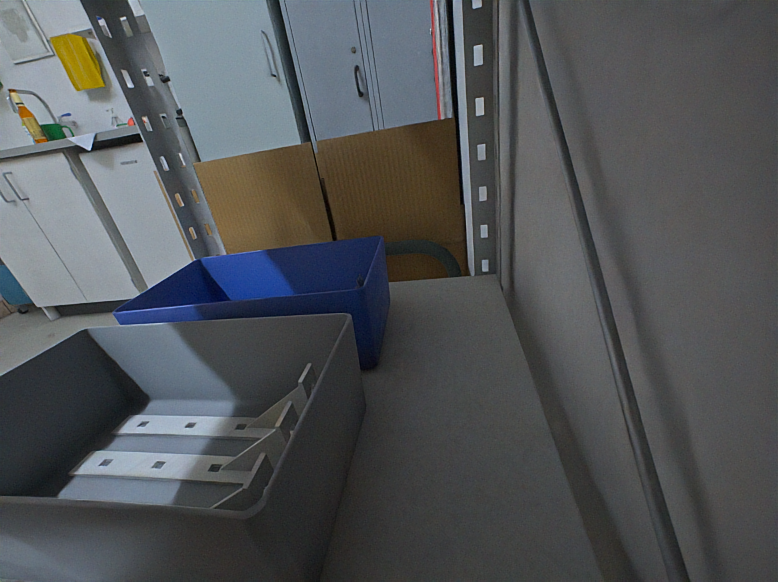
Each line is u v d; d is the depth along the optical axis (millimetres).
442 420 263
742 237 95
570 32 201
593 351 202
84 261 1800
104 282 1847
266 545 136
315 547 174
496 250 459
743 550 106
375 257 351
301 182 555
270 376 293
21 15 1827
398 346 360
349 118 1399
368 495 219
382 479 227
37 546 173
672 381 130
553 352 287
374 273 335
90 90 1962
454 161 505
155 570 167
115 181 1574
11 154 1547
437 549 185
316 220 581
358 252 429
